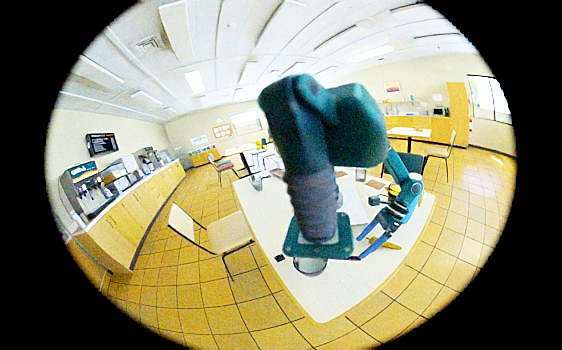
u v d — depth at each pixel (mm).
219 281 691
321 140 71
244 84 3693
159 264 764
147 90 1596
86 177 477
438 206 758
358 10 520
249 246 1121
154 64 997
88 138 672
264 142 3715
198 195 2599
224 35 1063
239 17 736
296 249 94
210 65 1860
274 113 63
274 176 1050
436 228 566
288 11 691
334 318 100
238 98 5043
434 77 1404
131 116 2190
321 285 220
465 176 766
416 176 268
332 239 95
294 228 121
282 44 1685
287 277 270
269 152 3289
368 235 343
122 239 682
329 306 144
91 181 560
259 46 1546
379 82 3155
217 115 6054
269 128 70
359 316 218
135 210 1263
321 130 71
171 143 5381
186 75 1774
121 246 589
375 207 458
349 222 109
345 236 94
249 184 1001
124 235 760
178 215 698
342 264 271
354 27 967
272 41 1446
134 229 1021
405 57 1702
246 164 3026
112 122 1465
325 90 63
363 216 422
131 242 807
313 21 963
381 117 66
